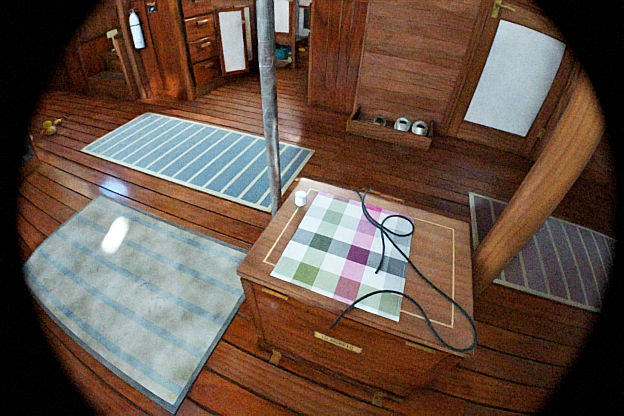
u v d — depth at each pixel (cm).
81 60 234.7
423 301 56.4
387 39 188.3
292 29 299.0
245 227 132.3
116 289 101.9
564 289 112.7
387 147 198.5
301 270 60.5
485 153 203.3
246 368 85.9
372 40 192.4
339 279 59.3
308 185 83.6
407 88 206.2
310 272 60.2
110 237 121.2
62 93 270.2
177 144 185.7
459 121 207.4
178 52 213.5
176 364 84.1
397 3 170.4
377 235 69.6
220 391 79.9
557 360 88.1
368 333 56.2
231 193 149.9
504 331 98.5
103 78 241.4
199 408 75.5
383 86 211.9
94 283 102.7
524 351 92.1
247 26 281.8
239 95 258.8
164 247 119.6
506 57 166.9
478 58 173.9
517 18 147.6
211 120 216.0
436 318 53.6
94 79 244.1
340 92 228.2
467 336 50.8
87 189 146.2
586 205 163.6
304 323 64.8
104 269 108.1
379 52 196.3
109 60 255.3
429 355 53.5
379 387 78.7
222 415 74.8
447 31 170.5
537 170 51.0
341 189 83.0
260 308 68.8
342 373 81.2
